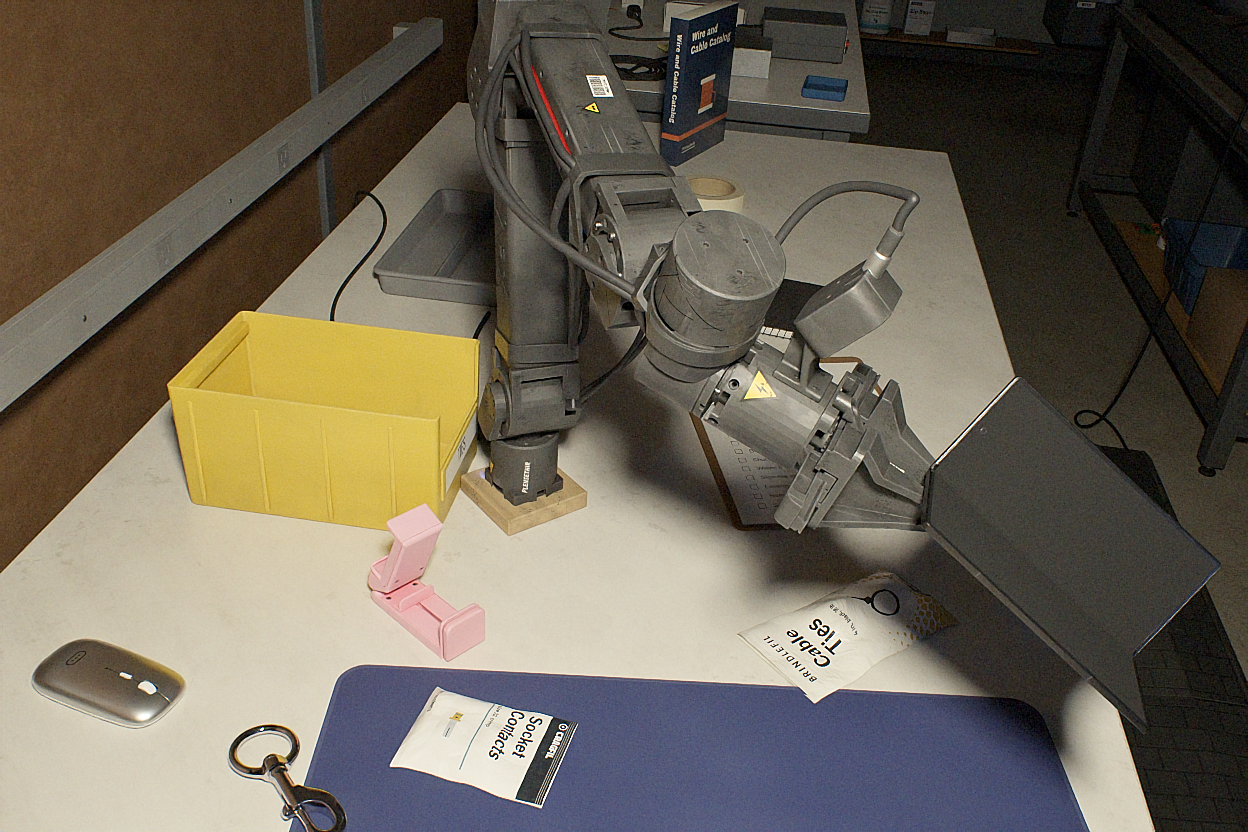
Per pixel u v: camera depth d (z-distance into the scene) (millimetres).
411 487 990
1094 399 3092
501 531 1032
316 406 959
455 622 873
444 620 874
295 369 1119
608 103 754
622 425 1199
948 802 796
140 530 1003
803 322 607
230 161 1338
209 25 1328
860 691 883
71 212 1107
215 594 938
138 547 983
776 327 1390
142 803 759
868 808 788
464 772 785
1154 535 650
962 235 1717
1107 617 652
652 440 1178
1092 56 6072
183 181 1314
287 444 985
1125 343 3395
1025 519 650
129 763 786
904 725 856
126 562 965
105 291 1062
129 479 1066
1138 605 652
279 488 1012
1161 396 3129
